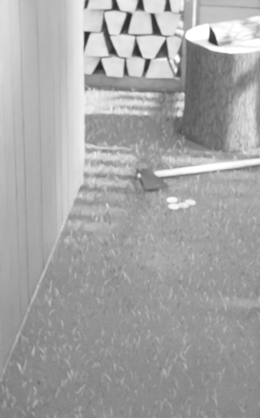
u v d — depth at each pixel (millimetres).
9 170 3427
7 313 3530
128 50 5559
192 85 5037
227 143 5001
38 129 3801
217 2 5840
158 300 3926
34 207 3824
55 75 4028
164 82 5622
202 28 5115
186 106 5120
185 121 5141
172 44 5537
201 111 5032
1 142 3300
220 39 4894
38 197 3877
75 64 4399
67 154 4365
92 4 5488
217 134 5004
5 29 3258
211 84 4939
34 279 3900
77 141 4562
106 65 5598
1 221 3367
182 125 5169
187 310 3856
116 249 4197
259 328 3766
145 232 4350
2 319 3468
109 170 4844
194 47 4957
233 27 4943
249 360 3610
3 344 3506
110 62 5589
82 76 4575
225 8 5848
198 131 5073
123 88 5663
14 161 3485
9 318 3562
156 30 5600
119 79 5646
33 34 3625
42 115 3846
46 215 4034
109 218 4457
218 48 4879
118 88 5667
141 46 5546
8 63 3322
